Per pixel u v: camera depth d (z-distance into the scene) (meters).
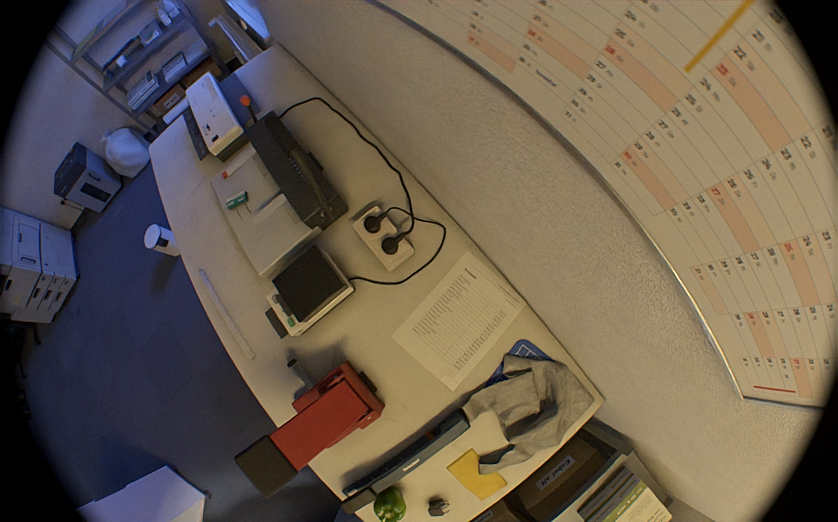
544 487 0.796
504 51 0.232
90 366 1.390
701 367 0.249
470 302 0.691
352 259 0.715
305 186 0.641
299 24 0.612
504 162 0.386
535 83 0.233
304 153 0.663
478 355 0.661
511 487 0.576
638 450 0.631
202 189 0.767
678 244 0.203
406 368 0.654
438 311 0.686
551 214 0.373
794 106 0.060
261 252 0.668
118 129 1.567
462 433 0.571
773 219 0.105
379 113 0.649
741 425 0.202
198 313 1.542
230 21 1.232
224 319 0.656
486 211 0.550
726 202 0.137
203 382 1.437
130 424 1.309
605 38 0.145
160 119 1.826
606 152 0.220
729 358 0.193
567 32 0.166
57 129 1.027
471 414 0.594
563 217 0.354
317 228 0.694
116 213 1.720
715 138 0.121
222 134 0.709
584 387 0.628
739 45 0.071
